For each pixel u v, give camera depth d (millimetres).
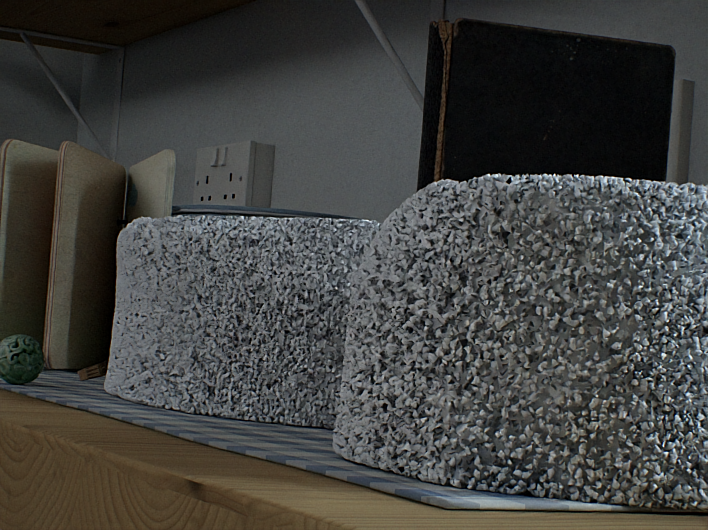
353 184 1553
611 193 326
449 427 329
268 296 497
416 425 335
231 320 505
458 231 335
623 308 319
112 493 359
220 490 309
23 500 417
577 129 906
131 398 542
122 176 826
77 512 379
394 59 1410
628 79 913
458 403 328
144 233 543
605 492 318
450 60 892
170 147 1993
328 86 1620
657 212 325
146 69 2094
